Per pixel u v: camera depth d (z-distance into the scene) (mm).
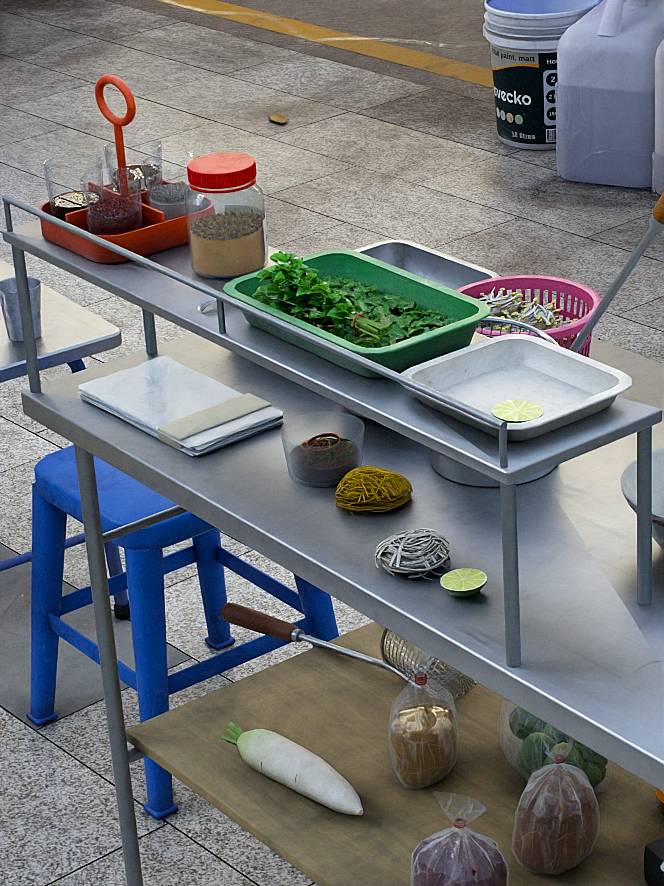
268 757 2775
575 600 2174
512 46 5738
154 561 3103
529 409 2043
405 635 2183
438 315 2248
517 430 2010
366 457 2490
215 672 3228
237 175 2395
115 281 2454
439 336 2179
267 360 2238
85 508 2751
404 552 2221
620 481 2230
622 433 2048
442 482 2423
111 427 2603
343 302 2227
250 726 2917
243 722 2927
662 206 2241
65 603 3414
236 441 2546
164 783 3202
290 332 2192
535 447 2014
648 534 2125
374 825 2701
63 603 3412
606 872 2590
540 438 2030
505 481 1978
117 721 2880
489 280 2749
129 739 2923
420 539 2243
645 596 2152
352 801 2691
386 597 2202
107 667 2846
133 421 2600
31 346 2681
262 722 2924
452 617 2159
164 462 2510
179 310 2365
